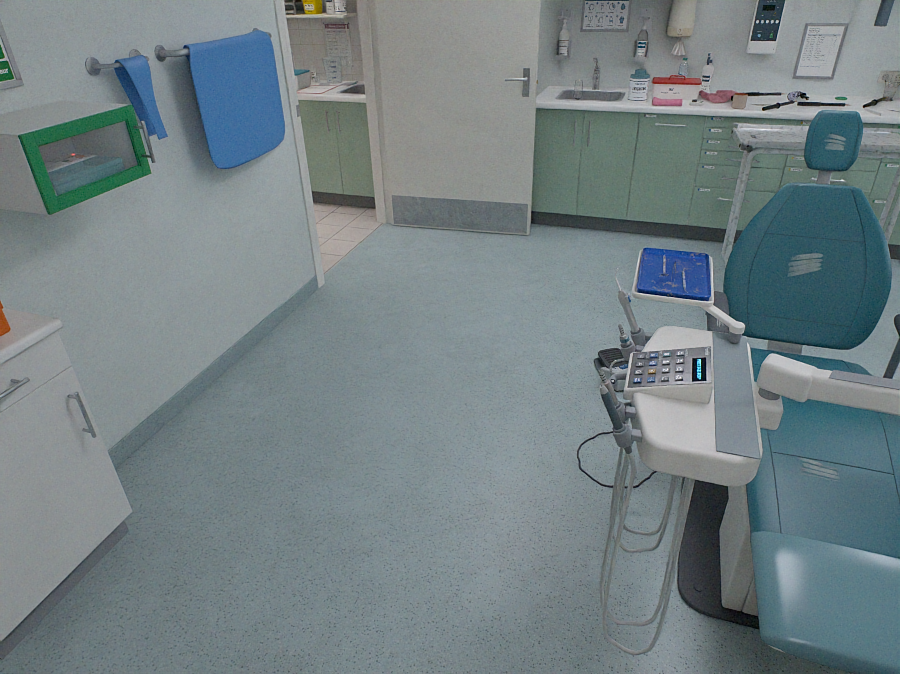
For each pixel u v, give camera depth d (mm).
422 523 2197
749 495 1631
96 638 1852
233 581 2011
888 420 1819
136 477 2429
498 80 3918
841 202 2186
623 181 4187
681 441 1238
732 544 1847
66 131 1742
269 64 2868
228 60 2604
